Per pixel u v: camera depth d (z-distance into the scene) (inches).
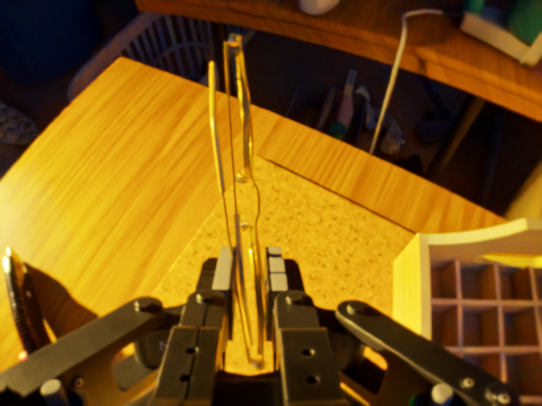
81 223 13.05
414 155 48.95
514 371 9.34
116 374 3.83
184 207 13.25
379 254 11.95
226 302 4.55
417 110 54.39
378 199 13.15
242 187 13.40
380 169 13.79
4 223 13.14
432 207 12.91
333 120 53.44
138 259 12.30
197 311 4.00
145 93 16.28
